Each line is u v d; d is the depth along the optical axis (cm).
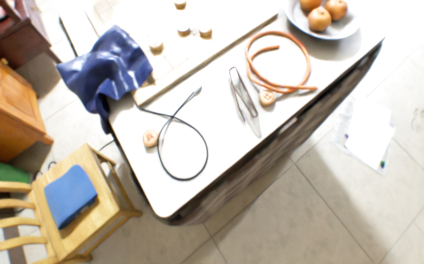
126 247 104.0
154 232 106.1
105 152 123.6
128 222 108.5
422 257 94.8
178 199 41.9
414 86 129.8
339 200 107.1
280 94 49.7
